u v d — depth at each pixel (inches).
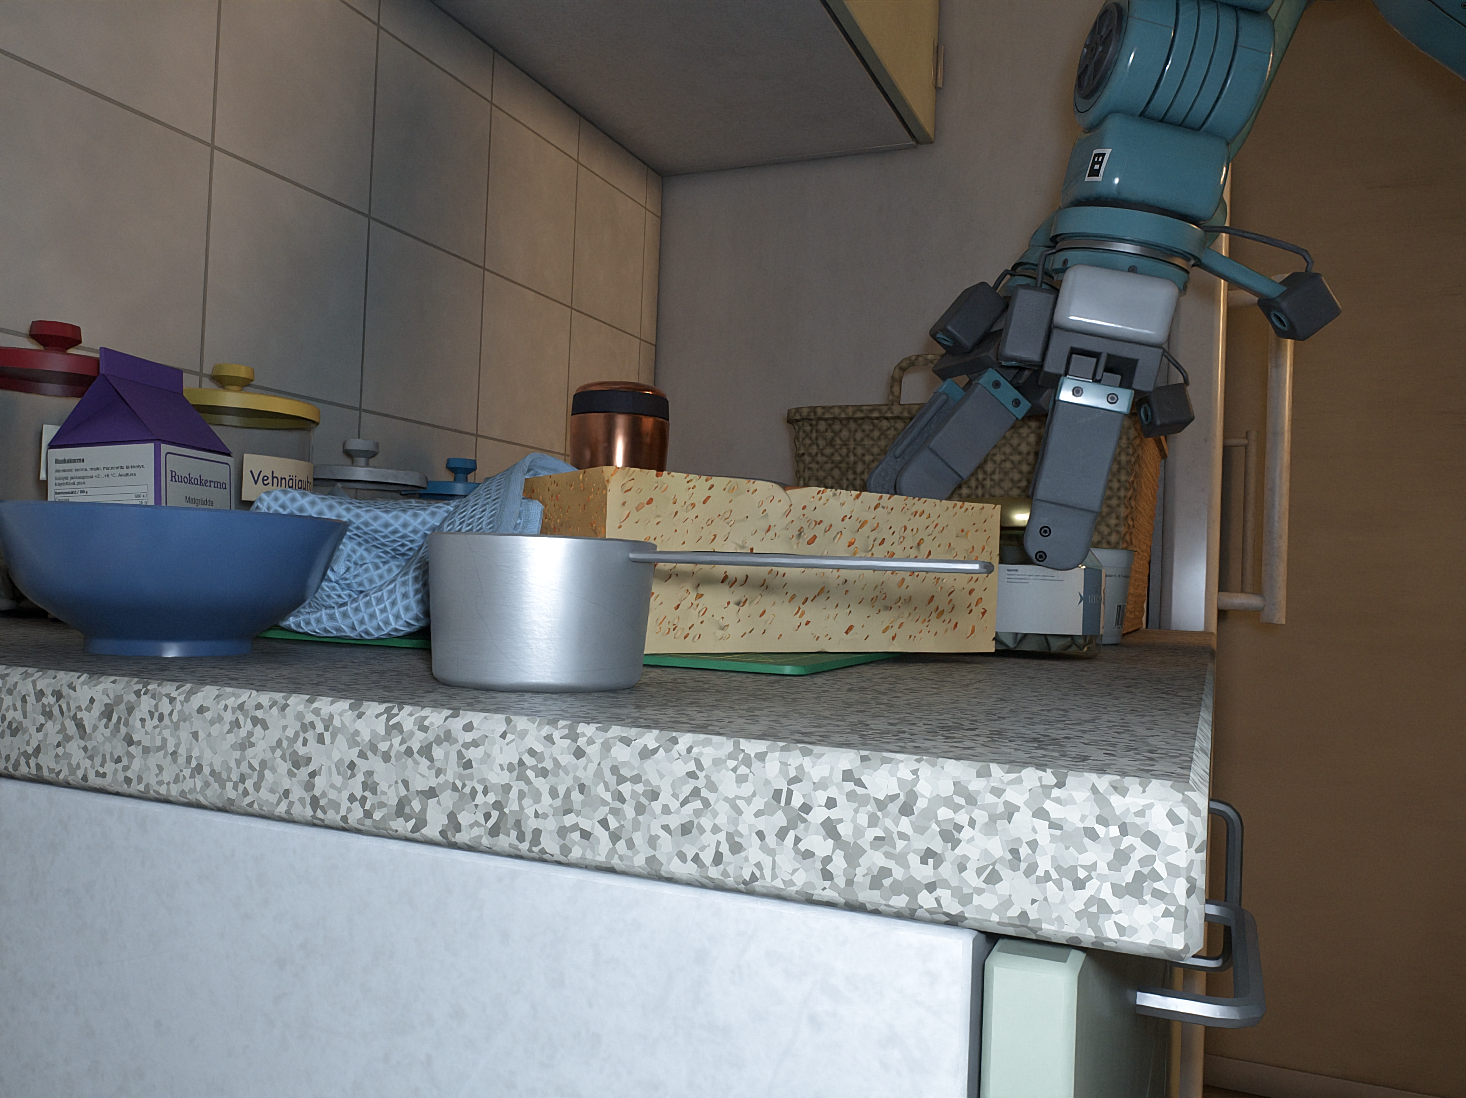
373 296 35.05
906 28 43.03
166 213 28.15
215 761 10.79
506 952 9.45
